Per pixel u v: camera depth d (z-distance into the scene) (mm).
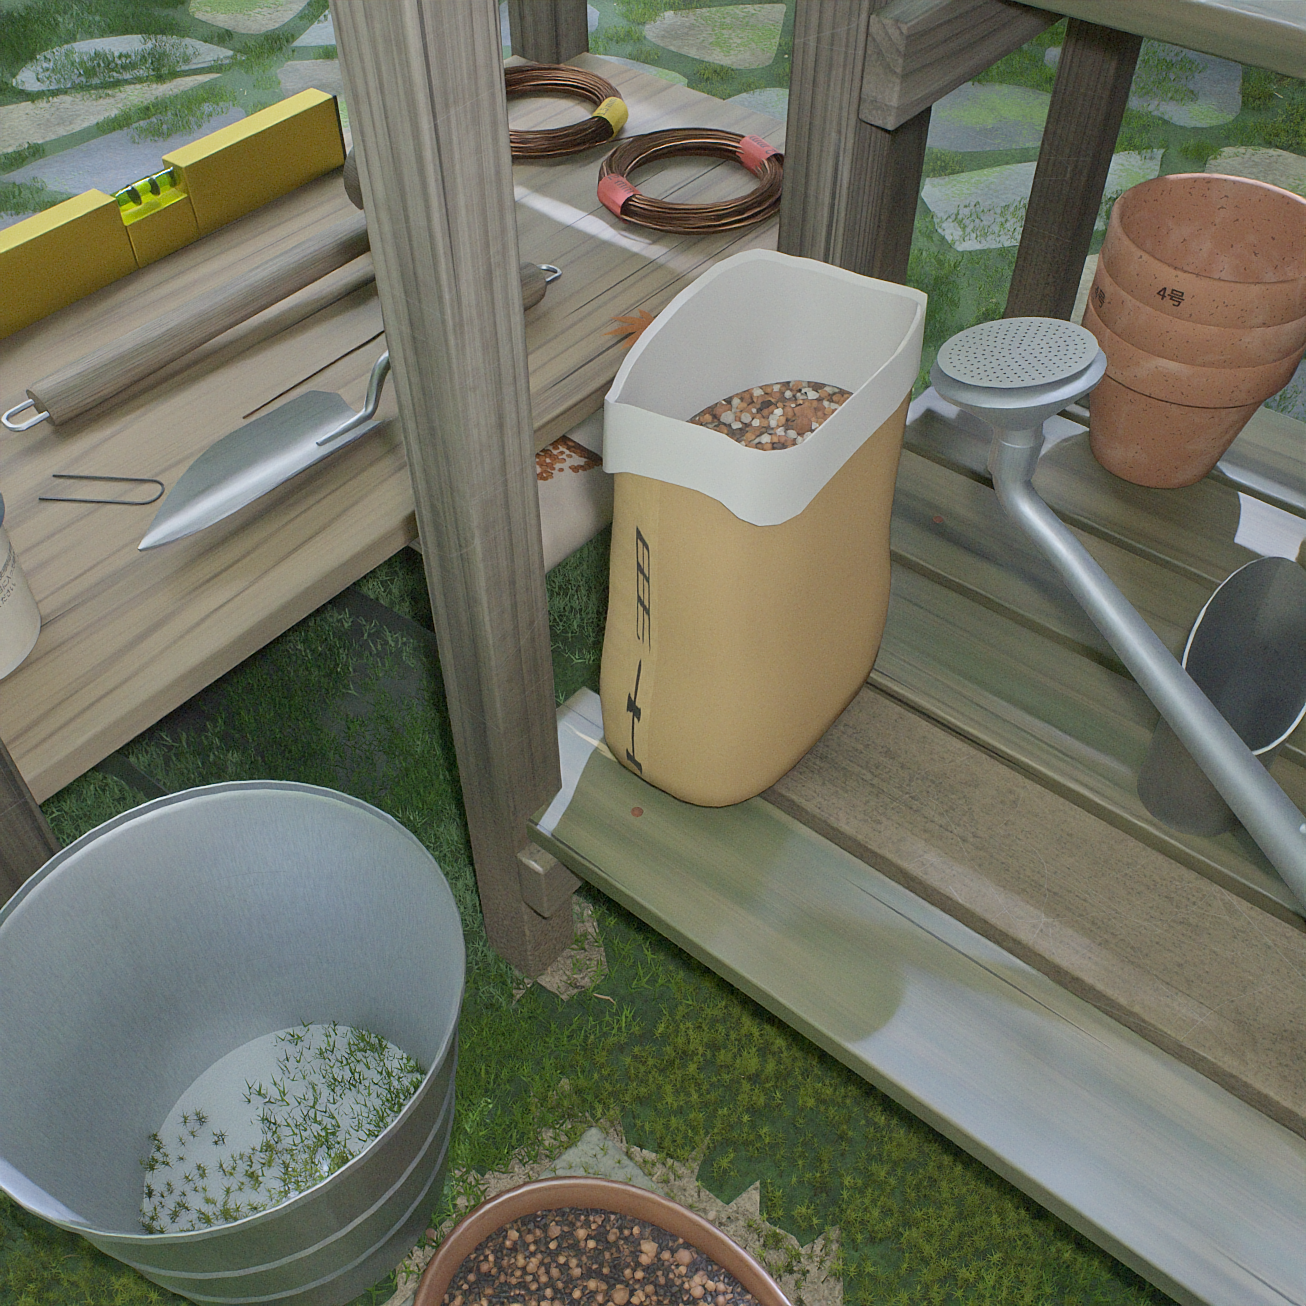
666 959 738
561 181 902
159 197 827
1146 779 630
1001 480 508
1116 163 1375
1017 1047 552
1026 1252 616
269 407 727
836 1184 652
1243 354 703
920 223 1287
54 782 564
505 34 1605
